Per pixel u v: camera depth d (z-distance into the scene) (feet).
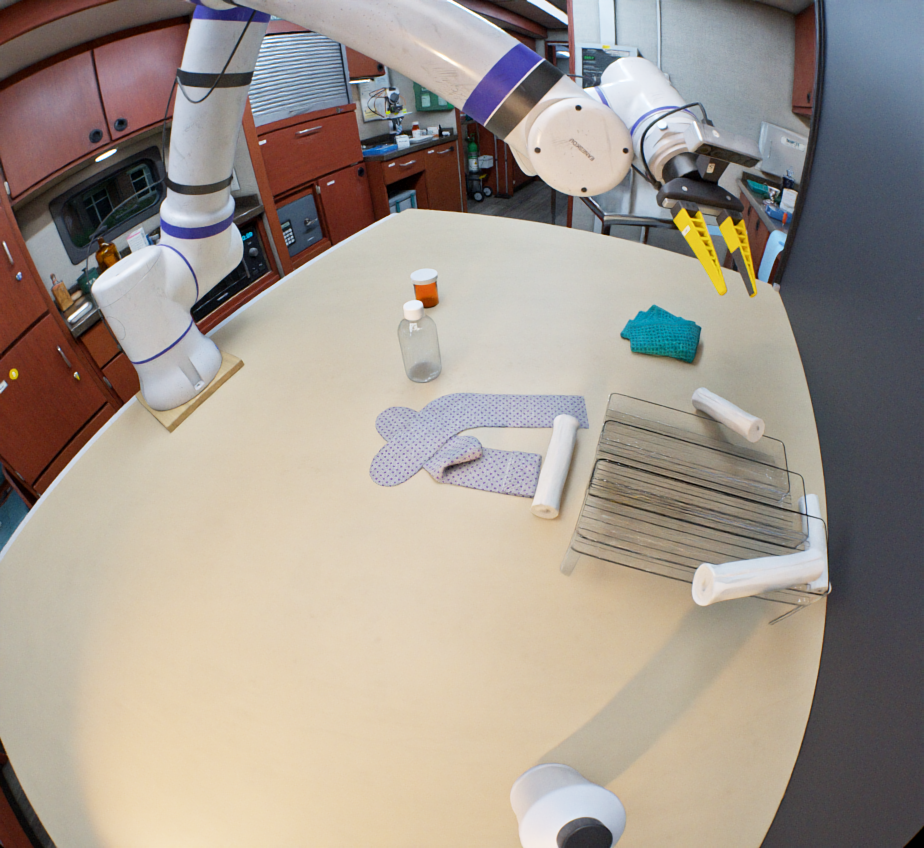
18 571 1.218
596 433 1.781
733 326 2.329
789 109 3.954
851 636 0.706
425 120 8.564
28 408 2.628
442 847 0.636
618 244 3.330
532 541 1.436
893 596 0.578
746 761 0.652
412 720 0.986
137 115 3.016
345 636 1.209
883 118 0.682
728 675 0.919
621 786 0.730
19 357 2.404
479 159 11.821
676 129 0.994
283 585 1.353
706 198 1.035
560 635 1.163
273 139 4.937
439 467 1.653
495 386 2.059
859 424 1.158
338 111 5.752
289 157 5.382
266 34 3.703
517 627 1.203
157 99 3.135
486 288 2.803
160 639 1.132
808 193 1.966
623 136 0.864
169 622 1.195
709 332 2.287
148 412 2.170
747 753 0.674
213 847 0.507
